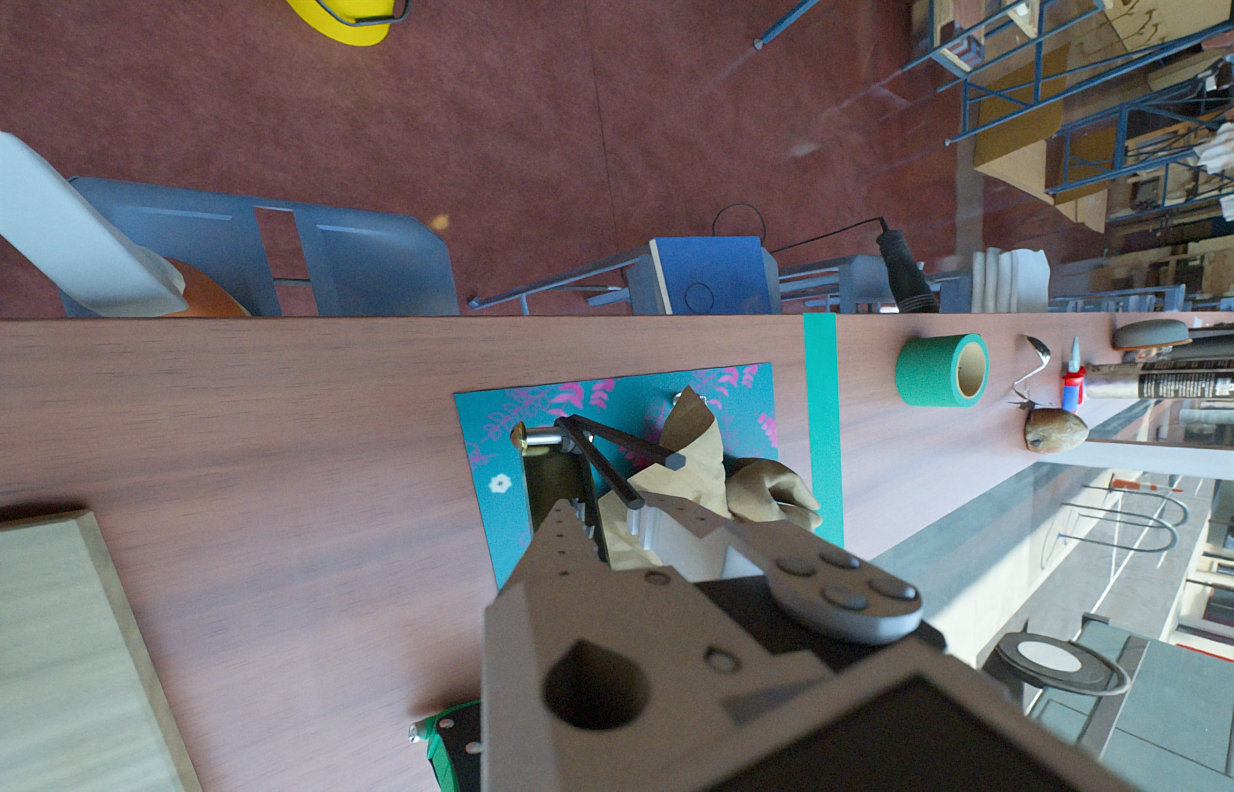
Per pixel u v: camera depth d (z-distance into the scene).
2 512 0.134
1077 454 0.955
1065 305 1.858
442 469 0.205
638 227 1.516
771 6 1.765
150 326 0.148
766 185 1.851
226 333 0.159
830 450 0.387
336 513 0.183
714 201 1.698
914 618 0.061
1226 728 3.238
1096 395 0.859
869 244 2.339
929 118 2.563
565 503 0.128
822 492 0.387
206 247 0.378
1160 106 6.135
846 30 2.049
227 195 0.381
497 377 0.215
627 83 1.437
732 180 1.740
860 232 2.280
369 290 0.448
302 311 1.022
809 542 0.083
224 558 0.165
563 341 0.233
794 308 2.038
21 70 0.769
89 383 0.142
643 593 0.067
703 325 0.288
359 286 0.443
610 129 1.419
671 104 1.542
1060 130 3.876
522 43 1.239
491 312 1.265
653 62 1.484
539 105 1.283
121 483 0.148
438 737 0.195
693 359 0.286
